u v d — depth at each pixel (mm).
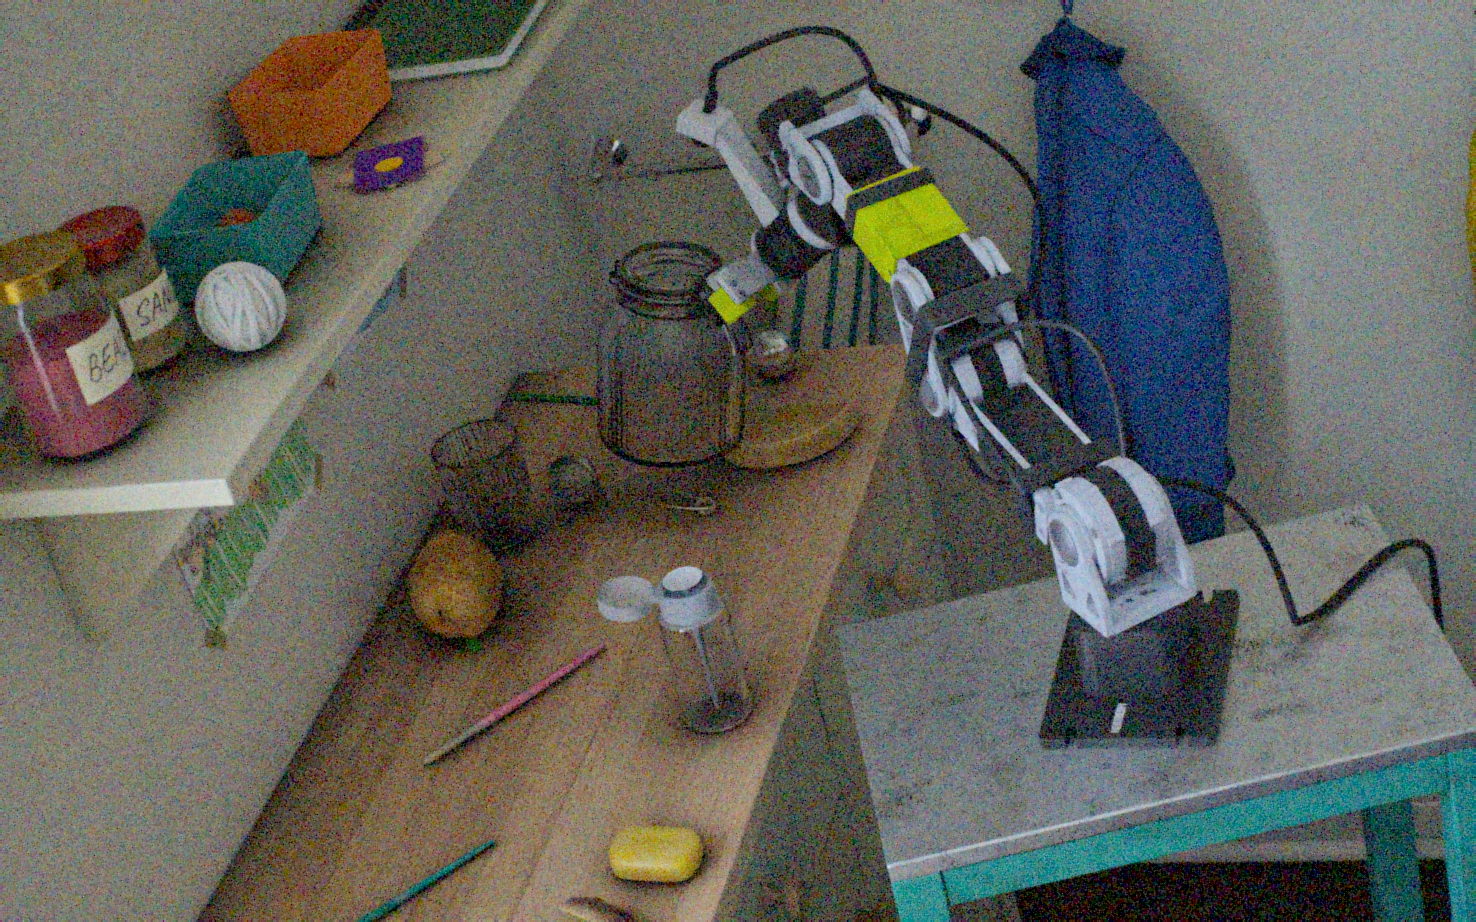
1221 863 3083
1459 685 1839
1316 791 1812
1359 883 3002
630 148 2769
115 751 1898
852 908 2270
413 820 2038
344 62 2139
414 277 2432
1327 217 2628
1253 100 2577
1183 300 2581
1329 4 2505
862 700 1979
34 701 1804
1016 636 2006
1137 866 3110
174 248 1846
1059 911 3073
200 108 2071
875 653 2027
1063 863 1823
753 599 2200
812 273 2690
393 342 2381
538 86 2753
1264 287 2687
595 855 1950
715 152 2748
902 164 2034
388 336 2372
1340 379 2725
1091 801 1819
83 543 1818
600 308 2888
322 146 2054
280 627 2146
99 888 1868
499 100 2091
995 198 2702
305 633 2187
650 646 2173
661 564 2279
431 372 2456
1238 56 2556
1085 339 1898
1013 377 1981
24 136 1833
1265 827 1824
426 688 2193
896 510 2524
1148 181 2528
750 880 2008
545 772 2054
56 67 1877
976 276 1961
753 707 2067
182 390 1760
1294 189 2619
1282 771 1802
